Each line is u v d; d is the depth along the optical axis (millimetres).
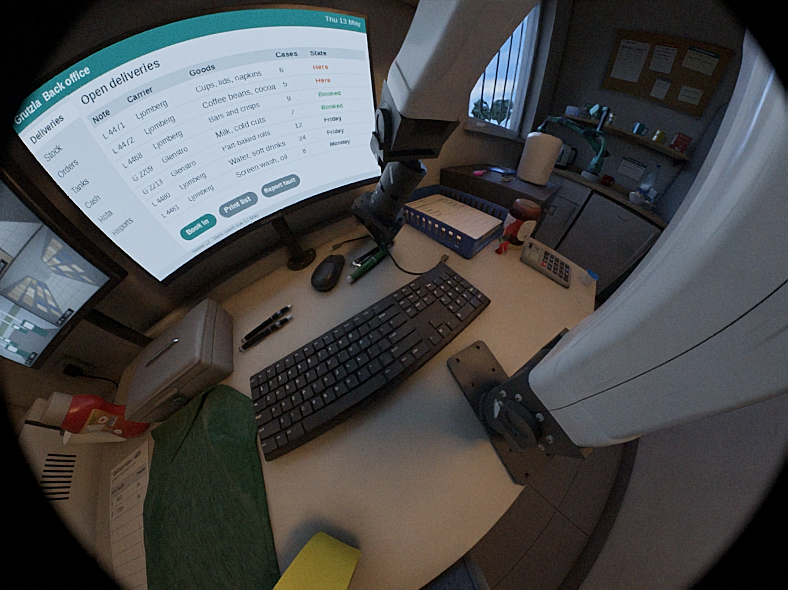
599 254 794
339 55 126
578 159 869
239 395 156
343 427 152
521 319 245
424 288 283
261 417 132
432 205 507
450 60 52
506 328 237
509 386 87
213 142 108
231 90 83
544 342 211
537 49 399
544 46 358
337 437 143
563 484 298
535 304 263
